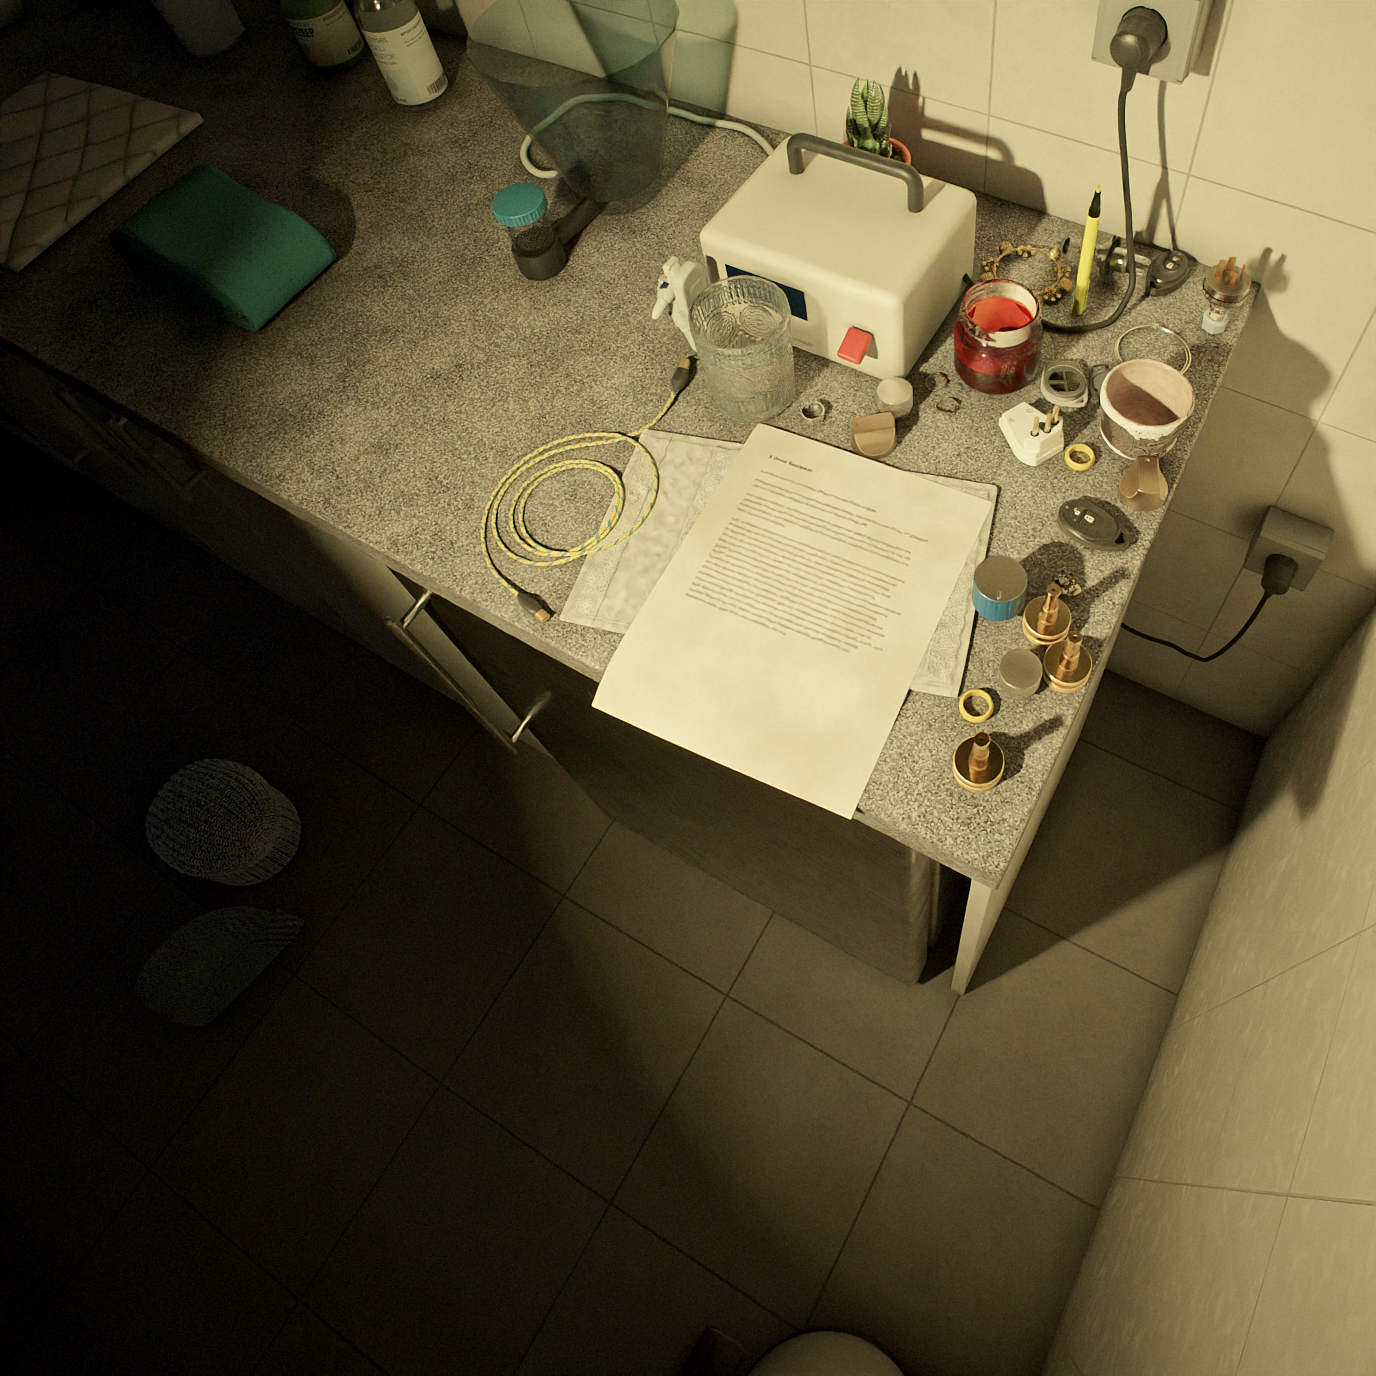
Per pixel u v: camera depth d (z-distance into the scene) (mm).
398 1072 1391
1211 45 806
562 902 1523
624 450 868
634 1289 1243
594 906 1519
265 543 1367
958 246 887
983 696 731
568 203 1055
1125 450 822
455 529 827
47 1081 1383
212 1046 1411
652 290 977
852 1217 1284
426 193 1074
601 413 892
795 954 1475
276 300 949
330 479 860
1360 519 1143
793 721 726
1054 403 883
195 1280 1248
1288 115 820
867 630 761
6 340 975
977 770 685
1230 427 1134
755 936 1490
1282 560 1179
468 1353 1205
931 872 1069
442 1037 1417
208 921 1328
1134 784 1605
